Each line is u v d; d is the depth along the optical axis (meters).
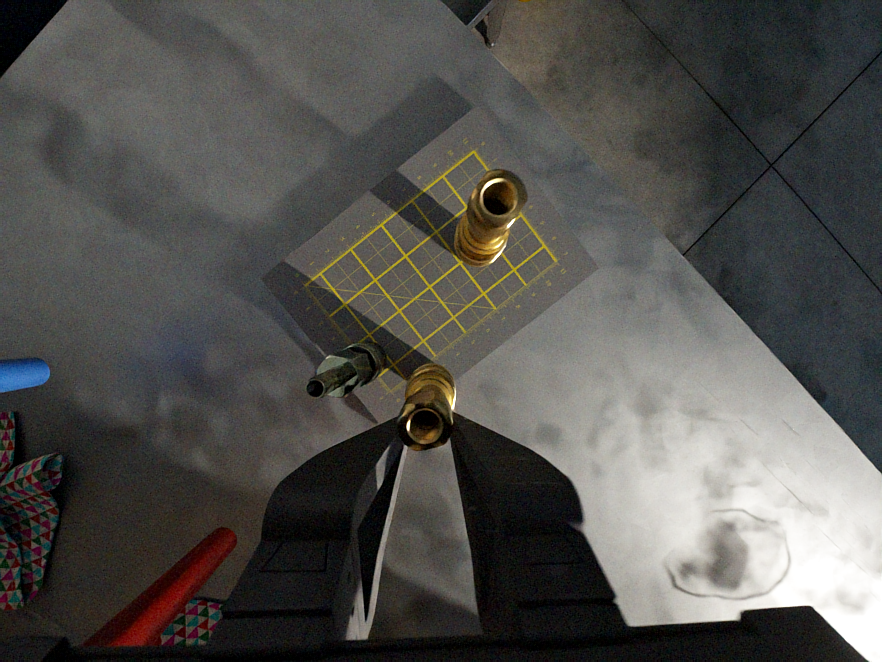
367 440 0.094
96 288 0.182
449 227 0.181
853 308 1.116
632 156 1.067
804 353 1.122
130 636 0.110
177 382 0.186
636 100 1.056
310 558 0.056
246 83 0.177
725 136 1.070
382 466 0.084
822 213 1.093
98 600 0.194
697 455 0.196
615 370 0.192
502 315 0.184
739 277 1.100
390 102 0.180
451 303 0.183
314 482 0.065
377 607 0.198
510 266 0.183
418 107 0.180
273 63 0.177
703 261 1.094
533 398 0.192
